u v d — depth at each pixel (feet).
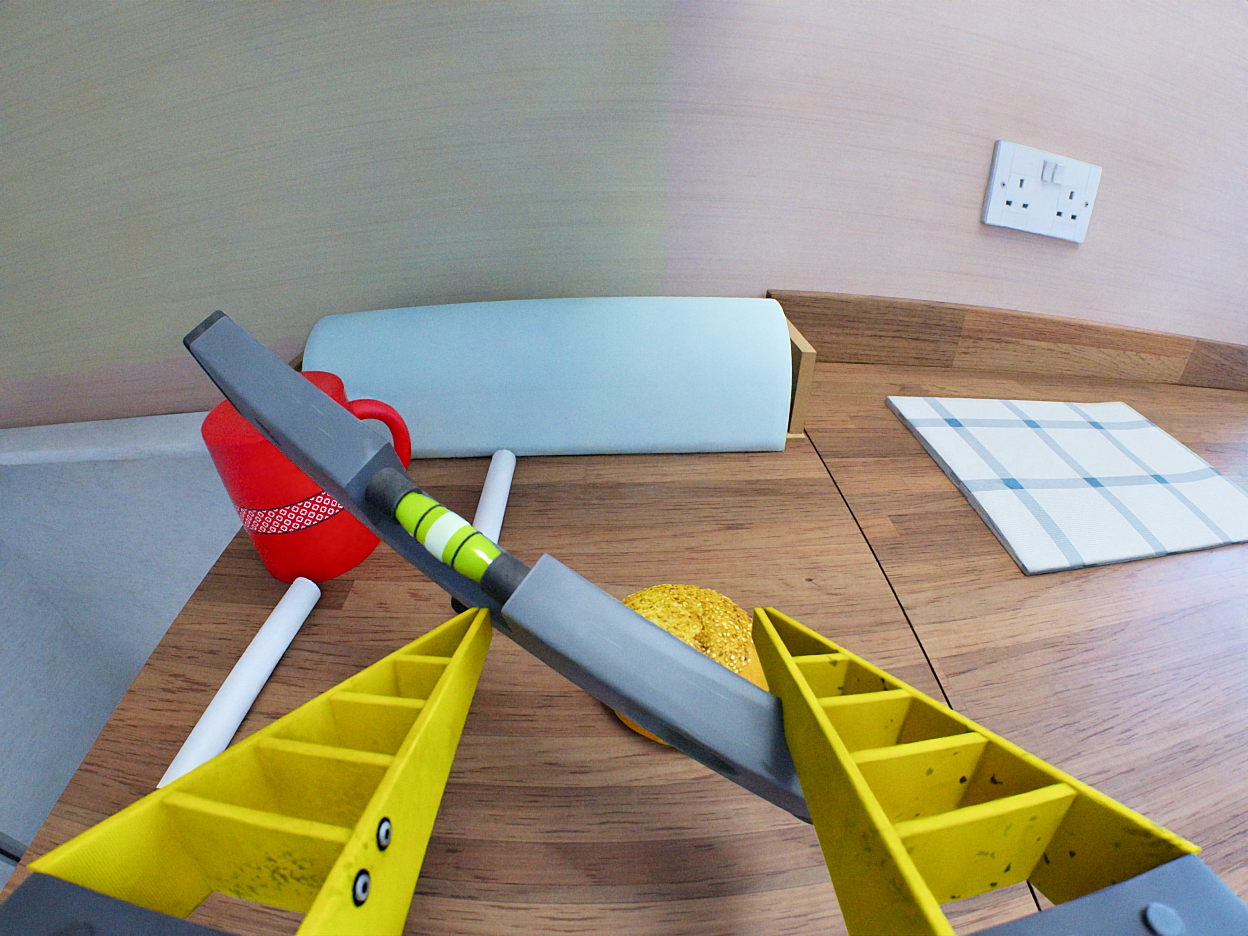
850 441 1.287
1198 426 1.457
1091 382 1.727
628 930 0.450
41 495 1.801
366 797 0.221
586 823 0.553
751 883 0.491
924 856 0.181
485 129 1.313
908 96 1.282
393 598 0.841
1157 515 0.992
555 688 0.714
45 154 1.114
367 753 0.221
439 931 0.434
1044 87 1.231
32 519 1.881
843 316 1.620
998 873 0.191
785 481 1.140
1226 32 1.042
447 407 1.140
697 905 0.472
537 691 0.709
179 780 0.175
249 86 1.145
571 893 0.482
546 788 0.589
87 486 1.792
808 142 1.370
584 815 0.561
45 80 0.990
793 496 1.096
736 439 1.211
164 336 1.546
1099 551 0.901
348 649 0.745
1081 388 1.667
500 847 0.522
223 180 1.287
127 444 1.504
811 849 0.520
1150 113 1.236
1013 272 1.594
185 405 1.711
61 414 1.667
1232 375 1.772
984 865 0.188
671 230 1.515
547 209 1.460
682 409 1.171
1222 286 1.589
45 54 0.948
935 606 0.831
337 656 0.732
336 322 1.153
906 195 1.456
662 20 1.170
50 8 0.881
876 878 0.173
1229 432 1.431
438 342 1.123
